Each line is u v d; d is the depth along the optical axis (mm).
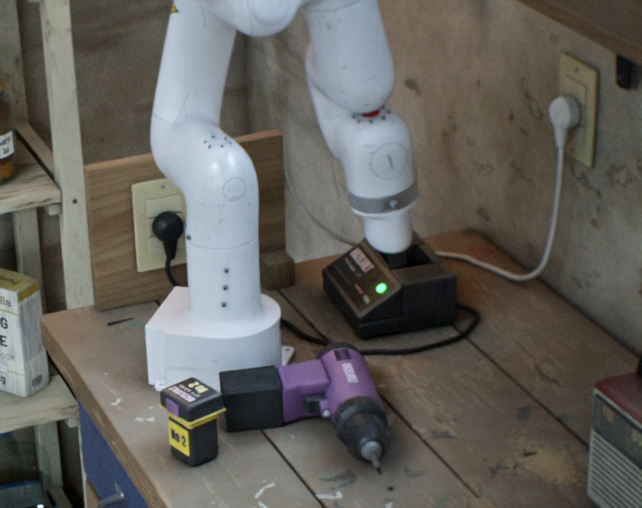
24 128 2961
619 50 1786
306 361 2119
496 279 2270
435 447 1932
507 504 1827
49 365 3020
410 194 2054
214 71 2050
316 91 2057
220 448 1962
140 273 2262
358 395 1932
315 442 1959
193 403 1892
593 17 1840
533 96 2203
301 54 2883
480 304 2213
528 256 2297
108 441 2058
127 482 2089
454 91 2400
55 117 2673
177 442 1934
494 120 2310
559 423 1957
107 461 2163
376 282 2161
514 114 2257
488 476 1875
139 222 2224
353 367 1983
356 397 1927
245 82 3144
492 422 1969
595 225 2125
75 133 2691
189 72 2041
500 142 2307
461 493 1851
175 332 2045
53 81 2646
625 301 2095
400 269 2161
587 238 2148
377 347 2136
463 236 2387
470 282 2268
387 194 2041
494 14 2254
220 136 1999
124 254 2244
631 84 1991
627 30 1798
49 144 3083
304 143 2948
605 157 2073
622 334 2117
